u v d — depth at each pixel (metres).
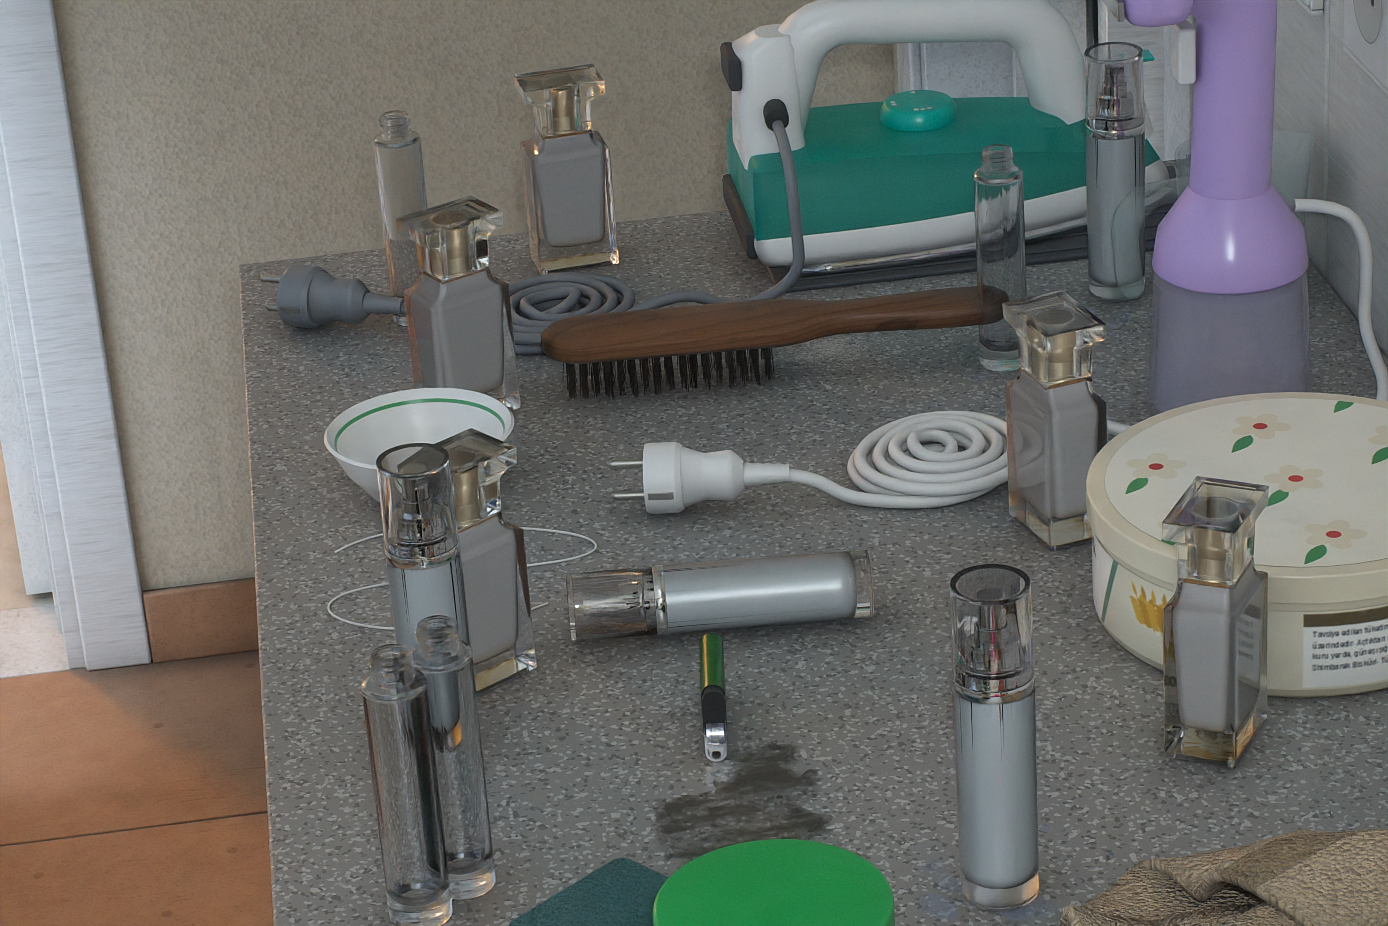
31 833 3.304
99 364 3.441
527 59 3.381
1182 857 1.450
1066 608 1.684
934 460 1.807
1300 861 1.361
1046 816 1.516
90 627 3.560
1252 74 1.774
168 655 3.587
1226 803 1.516
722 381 1.947
